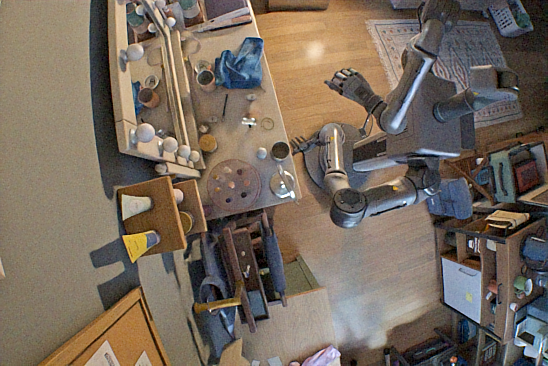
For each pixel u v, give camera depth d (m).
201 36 1.208
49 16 0.352
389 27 1.975
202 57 1.205
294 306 1.199
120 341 0.390
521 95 1.969
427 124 0.673
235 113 1.199
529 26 1.734
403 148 0.777
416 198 0.706
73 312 0.313
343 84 0.729
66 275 0.327
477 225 1.598
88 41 0.505
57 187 0.357
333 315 1.929
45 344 0.236
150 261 0.637
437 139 0.672
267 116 1.198
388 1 1.987
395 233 1.942
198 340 0.784
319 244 1.942
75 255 0.363
